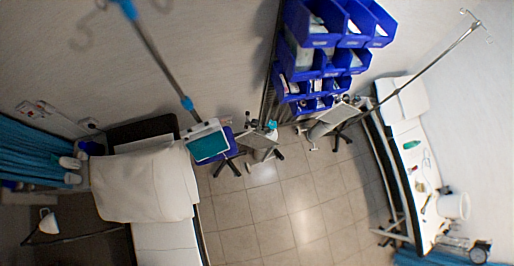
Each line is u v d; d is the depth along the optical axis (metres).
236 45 0.647
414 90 0.968
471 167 0.605
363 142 1.824
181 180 0.760
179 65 0.670
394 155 1.046
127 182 0.636
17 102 0.388
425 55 0.902
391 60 0.943
